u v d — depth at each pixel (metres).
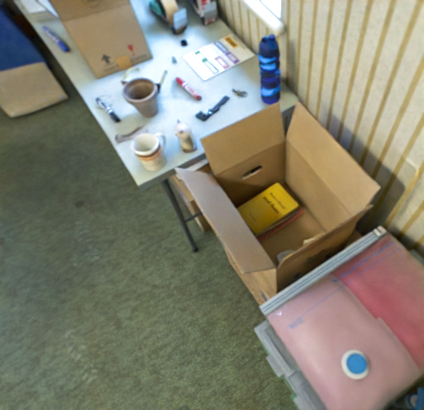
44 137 2.163
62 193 1.973
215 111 1.194
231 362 1.541
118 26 1.188
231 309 1.649
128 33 1.219
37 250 1.814
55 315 1.657
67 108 2.273
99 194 1.966
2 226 1.882
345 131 1.140
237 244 0.888
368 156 1.104
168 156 1.118
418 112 0.839
